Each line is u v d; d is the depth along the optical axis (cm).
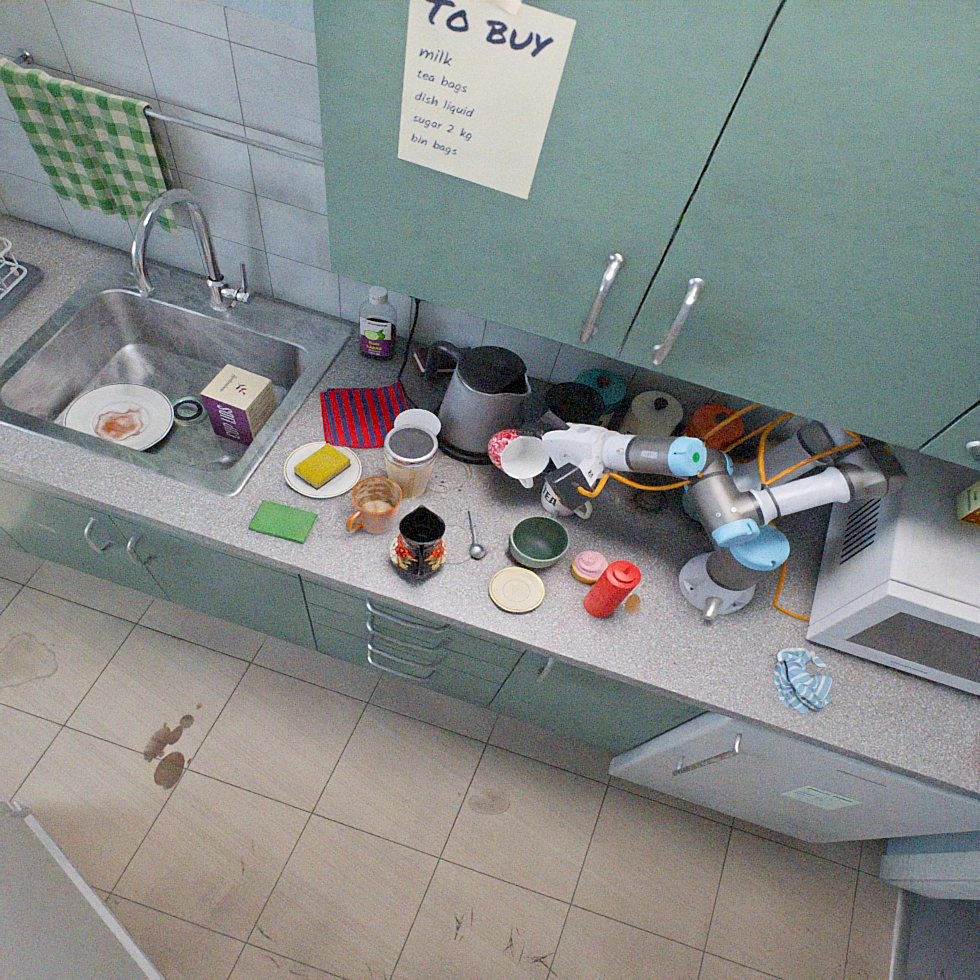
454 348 140.4
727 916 197.7
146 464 144.1
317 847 195.6
